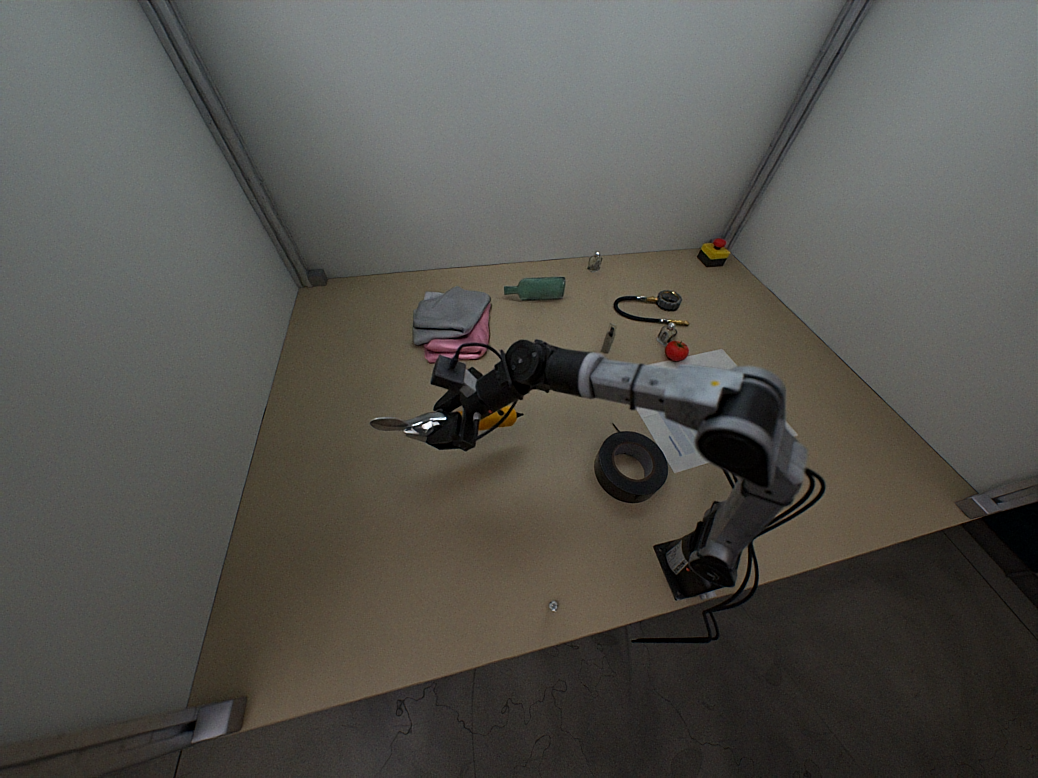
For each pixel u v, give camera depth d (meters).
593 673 1.139
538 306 1.017
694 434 0.771
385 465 0.689
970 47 0.636
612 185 1.014
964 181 0.672
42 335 0.359
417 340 0.875
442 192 0.926
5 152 0.347
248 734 1.006
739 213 1.157
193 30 0.610
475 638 0.525
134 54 0.528
